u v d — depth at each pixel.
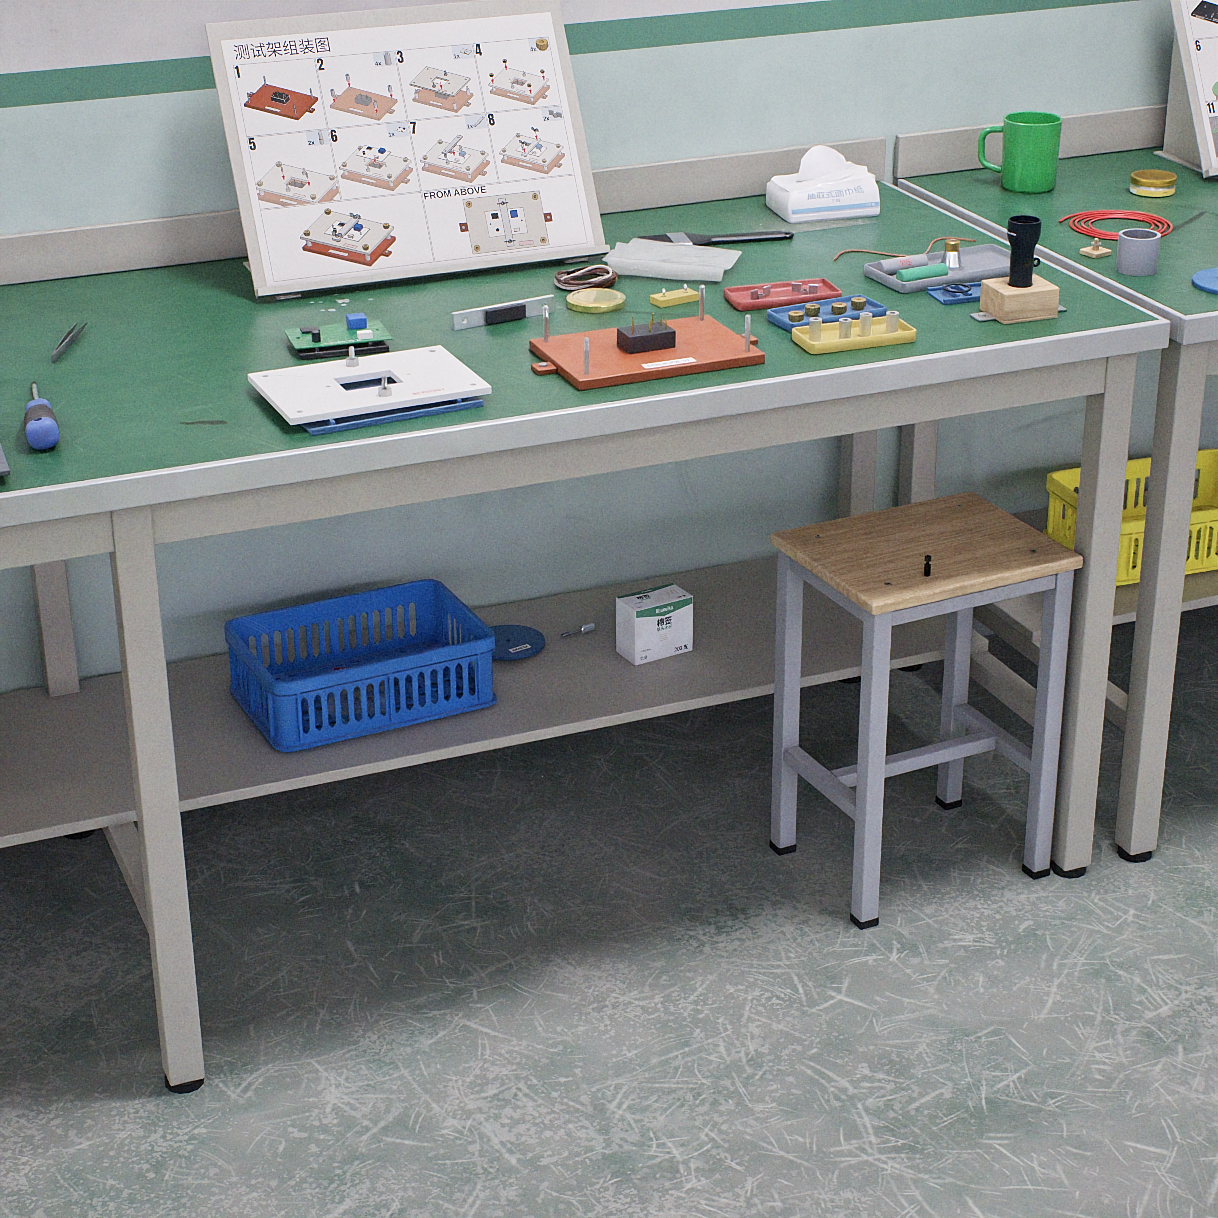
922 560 2.867
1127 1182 2.510
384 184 2.886
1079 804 3.015
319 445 2.398
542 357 2.626
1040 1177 2.518
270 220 2.834
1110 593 2.899
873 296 2.829
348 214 2.867
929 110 3.311
